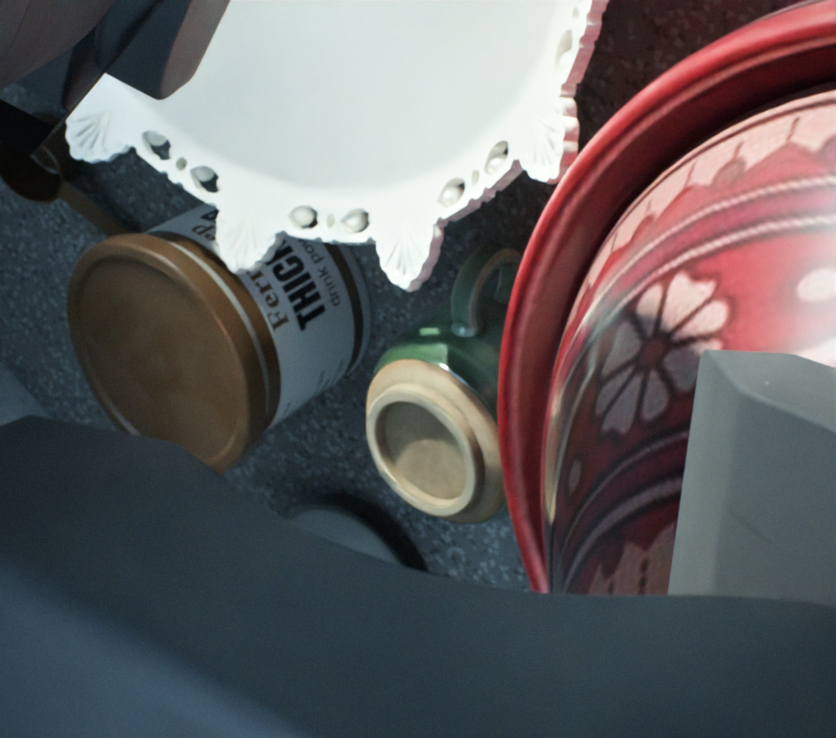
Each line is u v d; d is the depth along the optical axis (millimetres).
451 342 591
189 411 665
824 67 424
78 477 180
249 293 644
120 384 685
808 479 198
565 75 495
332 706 138
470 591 155
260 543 161
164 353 659
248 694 139
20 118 318
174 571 156
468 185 539
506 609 152
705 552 224
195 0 306
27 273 822
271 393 653
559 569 439
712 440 224
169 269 633
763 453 206
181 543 162
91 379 693
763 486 206
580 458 438
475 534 705
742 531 211
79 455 187
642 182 472
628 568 394
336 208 583
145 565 158
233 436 653
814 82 428
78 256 792
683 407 401
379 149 563
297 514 772
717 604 155
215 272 642
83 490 176
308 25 559
